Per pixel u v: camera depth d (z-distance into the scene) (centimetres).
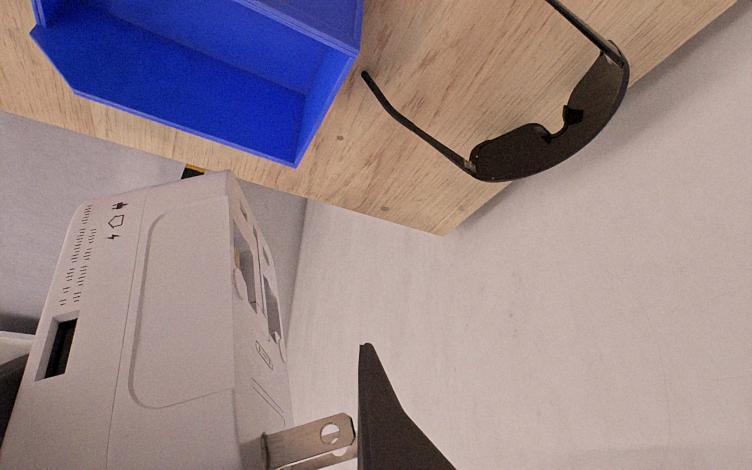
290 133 28.7
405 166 38.8
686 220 27.2
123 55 25.0
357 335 75.8
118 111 33.6
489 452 38.2
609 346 29.9
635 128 32.5
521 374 37.0
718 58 27.9
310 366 98.8
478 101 31.9
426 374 51.3
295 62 28.8
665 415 25.4
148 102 24.4
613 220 32.2
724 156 26.0
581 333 32.3
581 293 33.3
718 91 27.3
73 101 32.8
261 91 29.2
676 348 25.8
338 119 33.8
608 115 26.3
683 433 24.3
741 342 22.8
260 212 148.1
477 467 39.1
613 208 32.5
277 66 29.1
